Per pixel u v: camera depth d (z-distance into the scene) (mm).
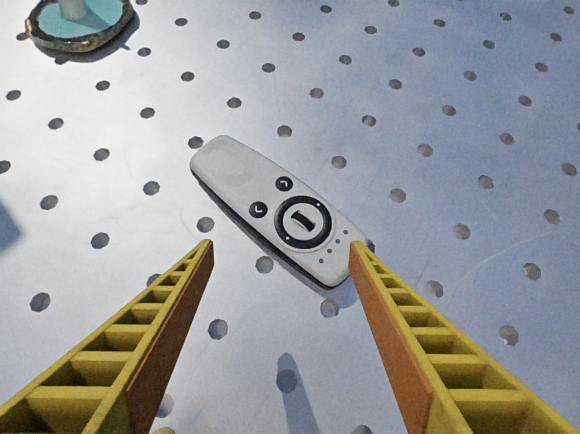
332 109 287
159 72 298
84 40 296
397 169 264
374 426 192
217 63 305
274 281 224
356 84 299
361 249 152
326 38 323
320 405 195
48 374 76
